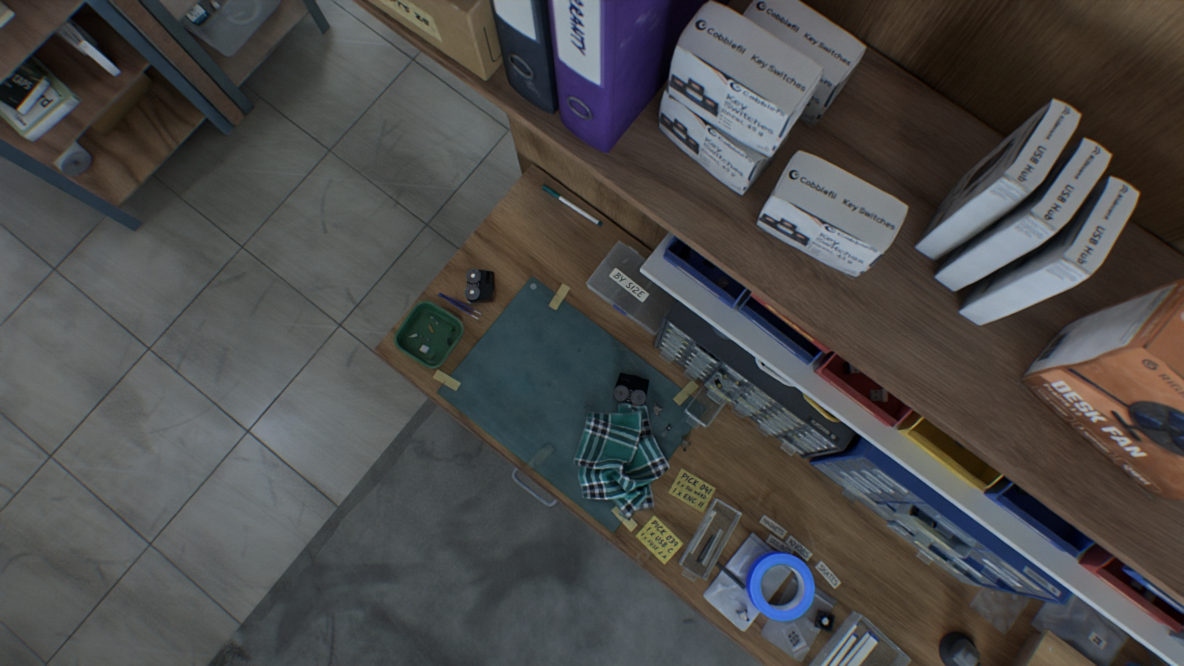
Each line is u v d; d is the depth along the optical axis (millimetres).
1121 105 565
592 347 1537
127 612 2188
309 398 2316
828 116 667
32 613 2187
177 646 2170
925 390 618
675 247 932
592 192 1532
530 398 1515
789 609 1401
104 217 2434
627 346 1540
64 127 2031
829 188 579
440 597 2200
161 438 2290
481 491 2262
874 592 1445
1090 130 602
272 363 2338
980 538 1163
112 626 2180
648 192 651
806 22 608
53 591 2199
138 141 2346
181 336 2355
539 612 2193
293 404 2313
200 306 2375
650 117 666
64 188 2096
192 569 2213
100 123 2298
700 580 1448
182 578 2208
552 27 528
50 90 2010
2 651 2165
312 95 2522
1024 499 872
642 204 649
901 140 662
